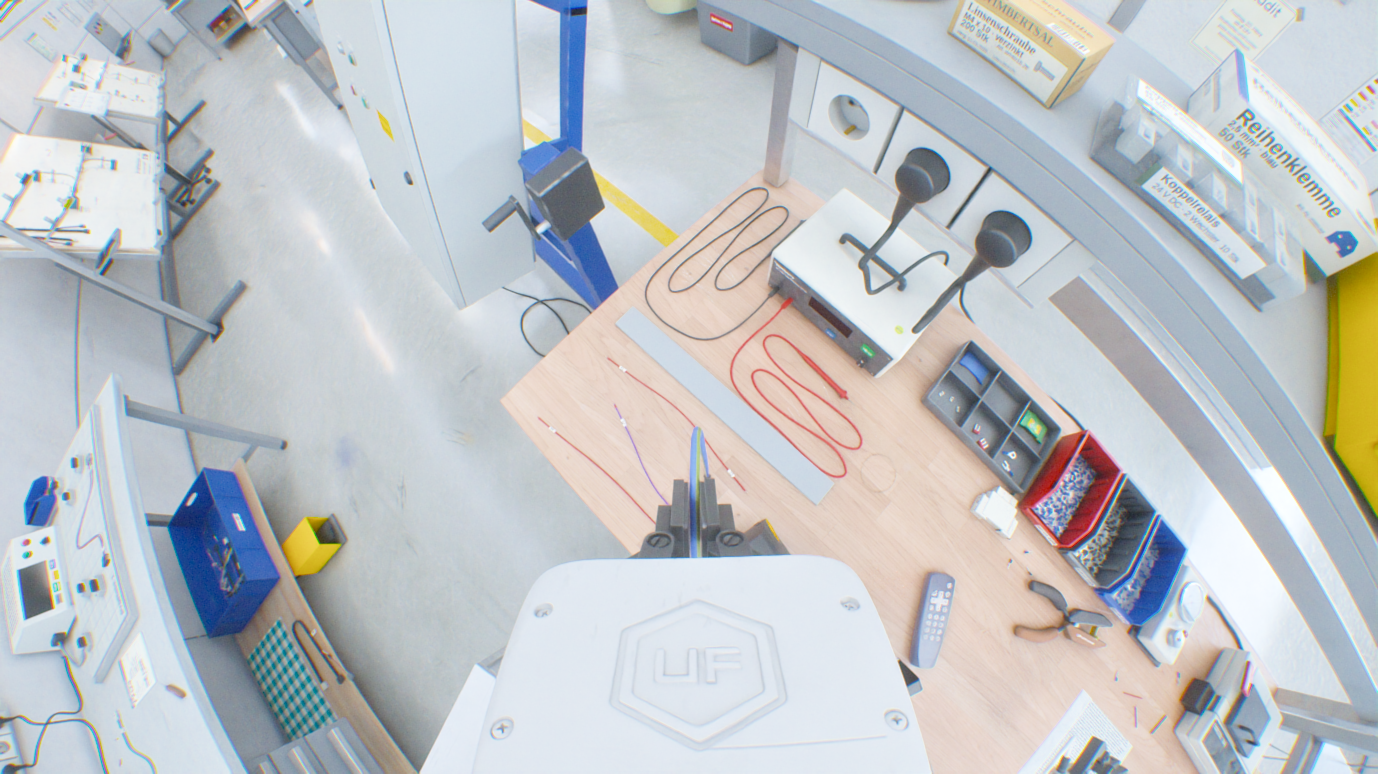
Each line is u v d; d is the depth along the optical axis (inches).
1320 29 16.35
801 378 28.24
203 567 49.93
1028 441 25.92
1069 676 21.33
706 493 7.28
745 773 2.49
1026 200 9.19
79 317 51.06
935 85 8.60
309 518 57.21
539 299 70.26
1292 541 12.90
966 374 27.49
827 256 25.78
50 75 48.75
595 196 32.28
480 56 25.04
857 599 4.21
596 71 86.38
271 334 73.43
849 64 9.93
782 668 3.39
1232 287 6.88
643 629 3.88
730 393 27.94
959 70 8.92
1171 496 53.87
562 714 2.98
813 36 9.98
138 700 22.56
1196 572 21.90
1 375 29.79
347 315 72.73
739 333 29.34
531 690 3.21
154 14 130.83
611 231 73.06
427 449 64.33
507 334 68.88
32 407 34.23
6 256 29.95
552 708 3.03
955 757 20.75
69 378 43.92
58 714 18.92
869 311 24.64
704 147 77.35
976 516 25.01
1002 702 21.46
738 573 4.65
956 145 9.71
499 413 65.25
